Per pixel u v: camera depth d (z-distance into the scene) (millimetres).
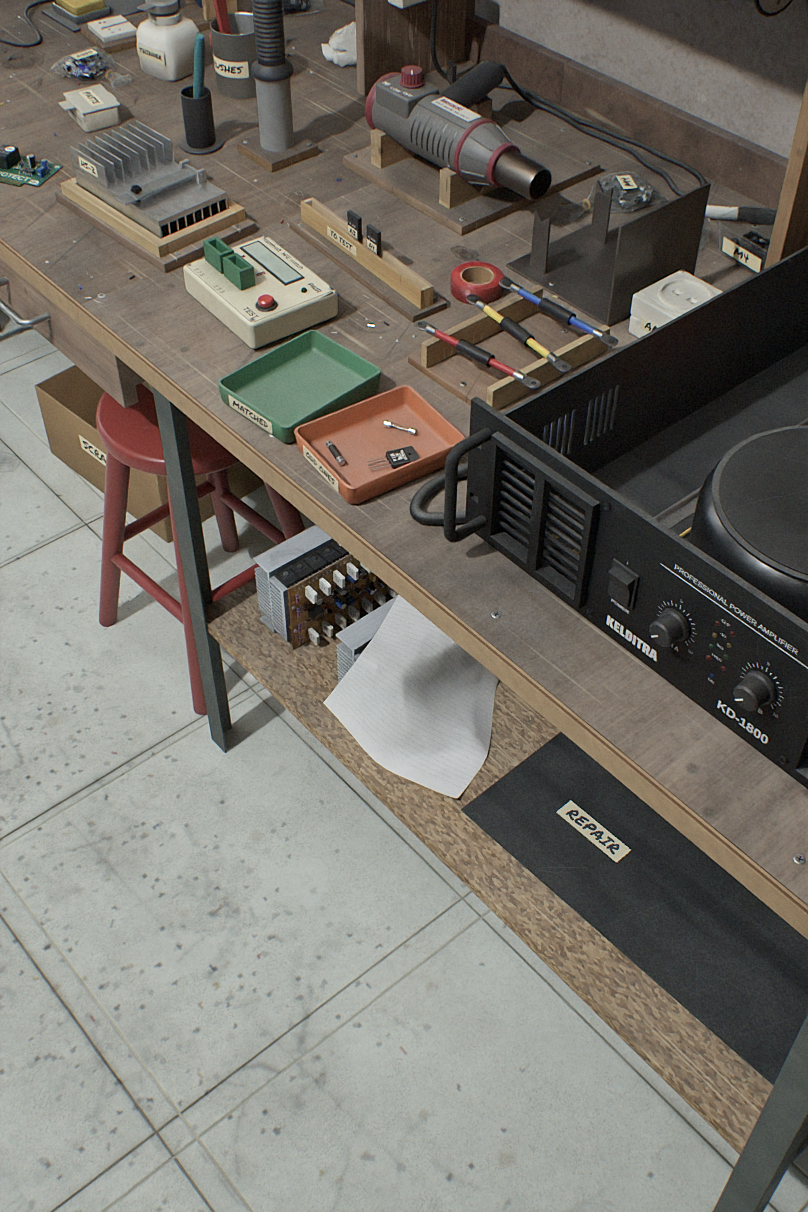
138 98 1755
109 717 2026
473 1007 1693
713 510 1026
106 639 2139
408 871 1835
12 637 2142
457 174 1506
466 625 1086
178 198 1478
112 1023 1679
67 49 1861
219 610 1793
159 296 1425
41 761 1967
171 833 1878
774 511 1013
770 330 1279
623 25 1631
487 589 1115
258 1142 1572
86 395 2454
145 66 1795
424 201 1542
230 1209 1519
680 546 947
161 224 1448
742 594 920
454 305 1414
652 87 1642
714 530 1018
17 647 2126
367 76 1743
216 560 2268
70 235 1512
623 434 1203
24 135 1682
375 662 1568
